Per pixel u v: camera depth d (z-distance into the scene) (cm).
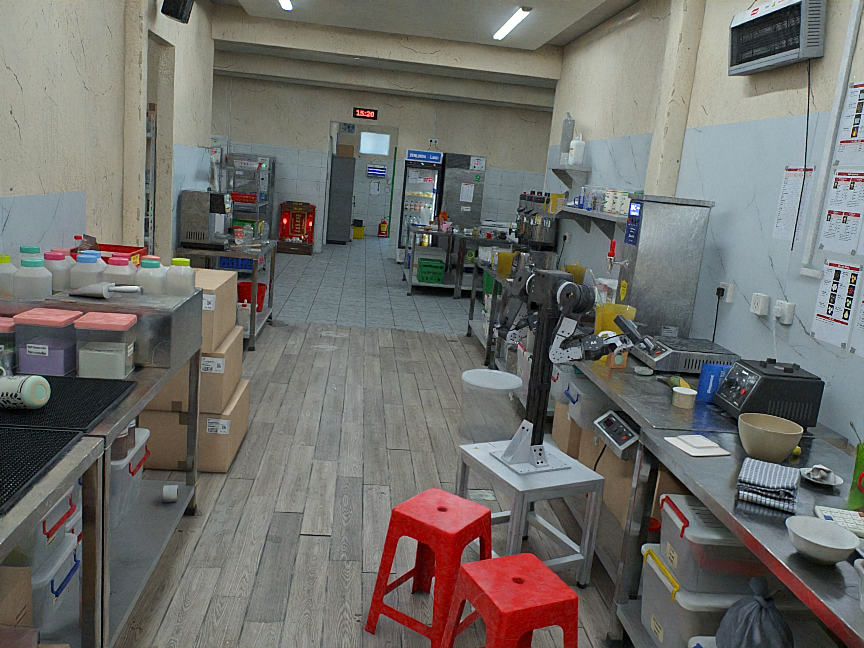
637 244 344.5
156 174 549.1
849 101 267.6
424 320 788.5
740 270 334.9
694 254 347.2
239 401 382.1
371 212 1710.2
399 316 796.7
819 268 277.7
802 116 296.2
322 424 442.5
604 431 301.8
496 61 674.6
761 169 323.8
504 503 358.6
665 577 220.1
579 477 278.6
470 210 1222.6
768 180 317.5
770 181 315.8
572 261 598.8
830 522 167.1
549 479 273.9
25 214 314.5
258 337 641.2
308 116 1242.8
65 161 353.2
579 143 568.0
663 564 224.4
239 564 281.8
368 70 947.5
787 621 208.1
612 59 538.6
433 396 520.7
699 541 207.2
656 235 343.4
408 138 1266.5
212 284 351.7
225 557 285.8
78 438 186.5
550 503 363.8
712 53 380.1
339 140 1670.2
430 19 581.2
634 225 349.4
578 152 569.6
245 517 319.0
